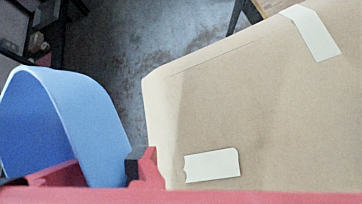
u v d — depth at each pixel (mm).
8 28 1465
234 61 182
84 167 64
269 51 172
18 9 1599
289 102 153
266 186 141
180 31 1339
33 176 62
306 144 140
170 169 175
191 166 164
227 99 172
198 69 193
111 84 1420
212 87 181
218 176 154
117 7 1687
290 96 154
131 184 55
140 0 1603
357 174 125
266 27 185
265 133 152
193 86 189
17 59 981
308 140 140
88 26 1756
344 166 128
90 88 85
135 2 1618
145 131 1188
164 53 1329
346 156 130
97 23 1720
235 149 156
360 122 133
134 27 1525
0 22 1413
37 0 1841
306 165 136
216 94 178
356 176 125
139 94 1296
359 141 130
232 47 188
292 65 161
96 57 1578
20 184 51
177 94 193
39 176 62
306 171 135
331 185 128
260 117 157
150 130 214
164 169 183
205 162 161
